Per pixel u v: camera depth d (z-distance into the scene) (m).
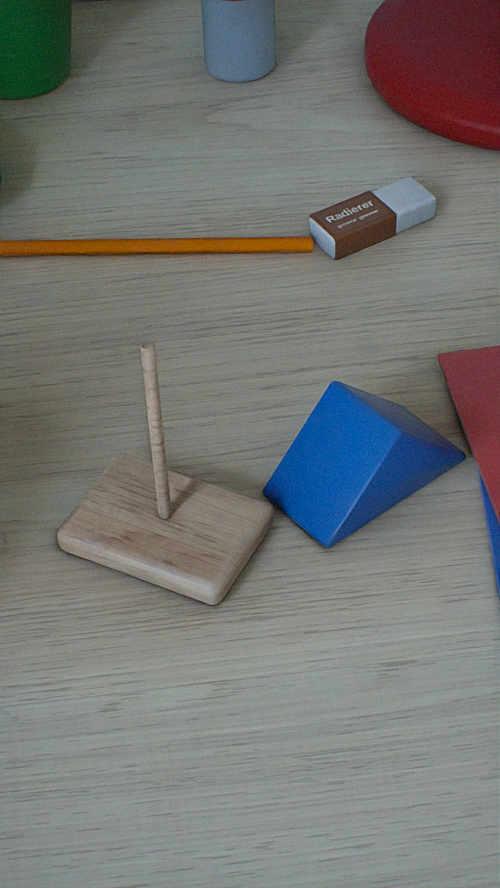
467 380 0.689
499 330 0.721
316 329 0.726
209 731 0.577
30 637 0.610
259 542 0.633
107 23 0.914
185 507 0.636
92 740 0.576
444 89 0.820
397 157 0.815
